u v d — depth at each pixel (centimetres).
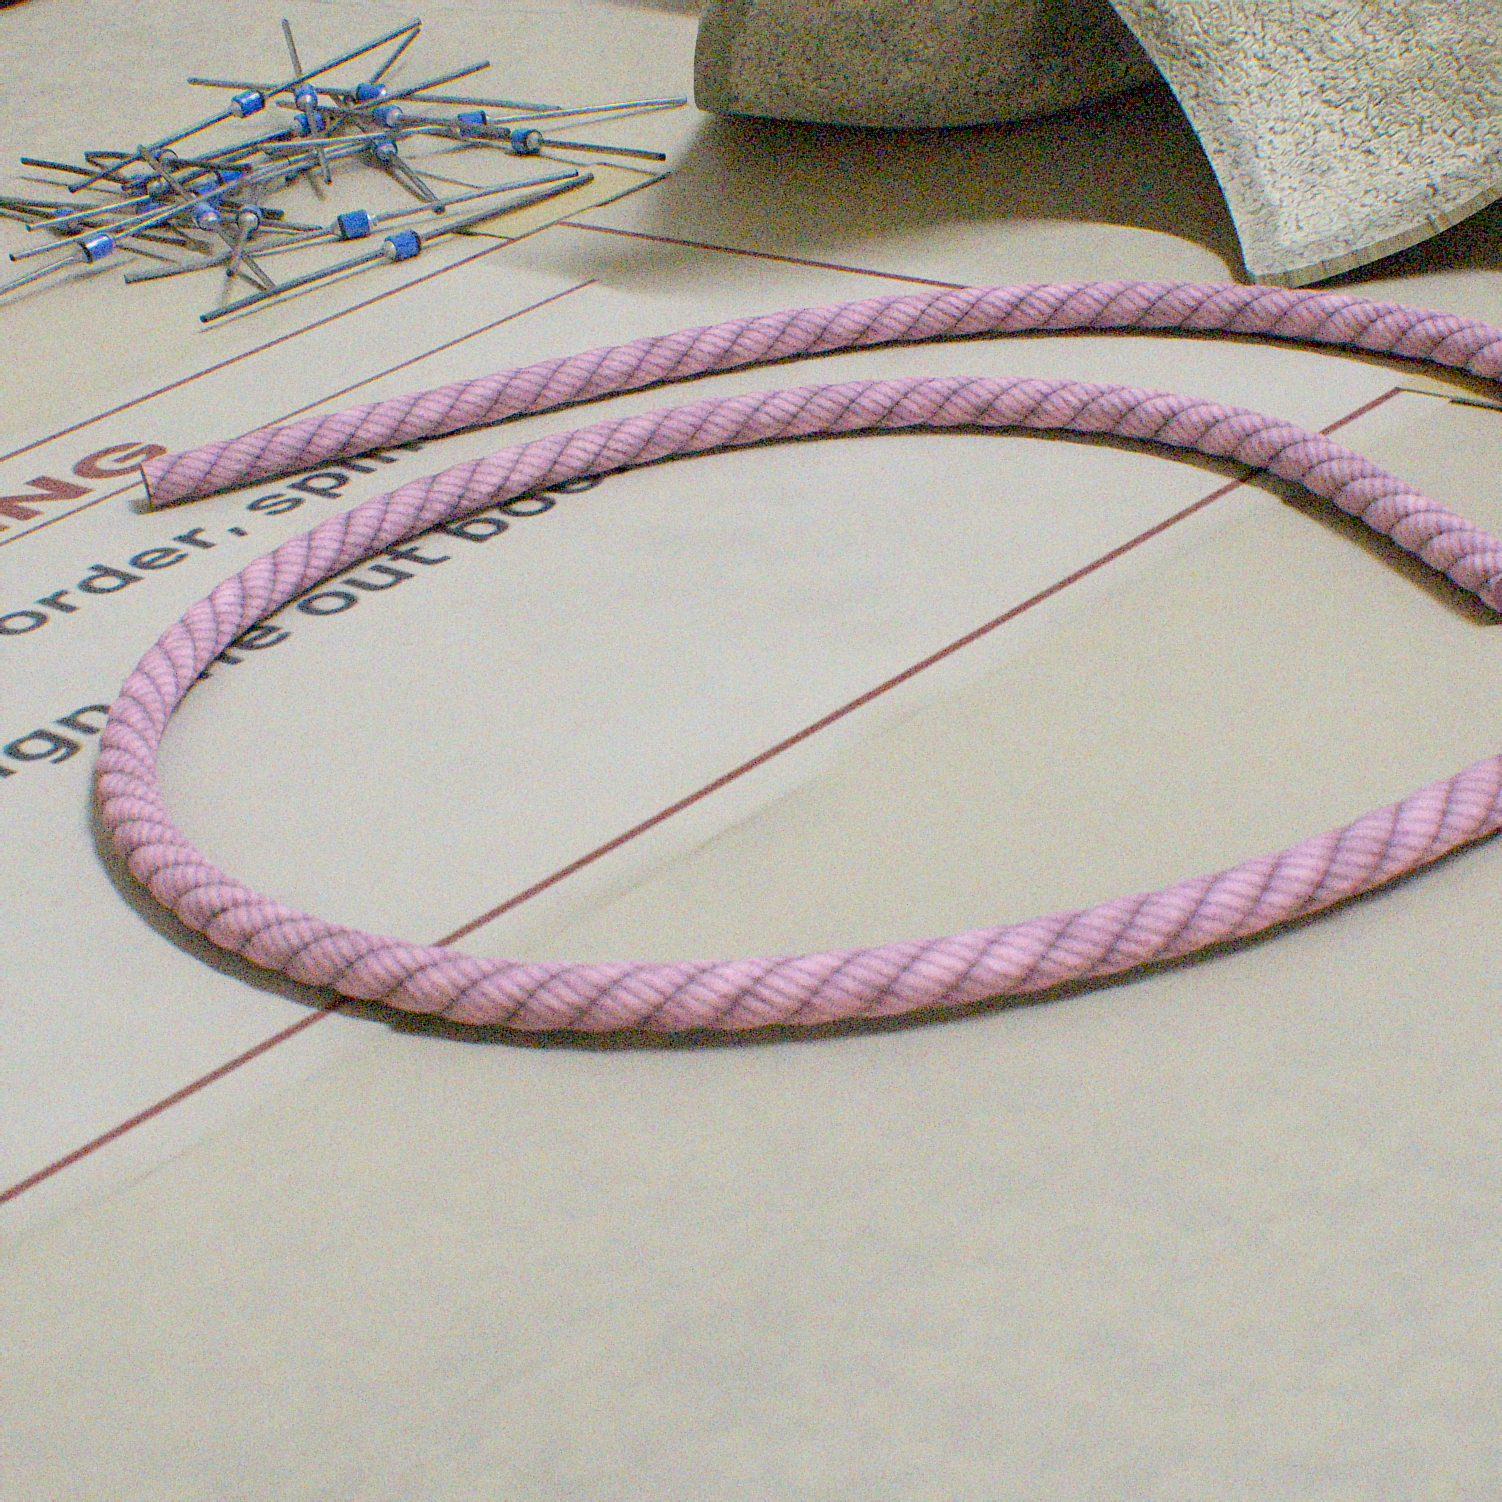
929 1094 24.3
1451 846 25.9
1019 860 27.2
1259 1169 22.8
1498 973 24.6
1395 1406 20.4
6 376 42.5
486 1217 23.7
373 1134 24.9
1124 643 30.5
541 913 27.5
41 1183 25.0
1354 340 35.8
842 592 32.4
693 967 25.3
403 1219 23.9
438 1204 24.0
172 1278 23.6
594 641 32.2
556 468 35.8
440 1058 25.8
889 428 36.1
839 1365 21.6
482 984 25.7
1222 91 39.8
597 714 30.8
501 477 35.5
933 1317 21.9
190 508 37.1
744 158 46.1
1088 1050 24.5
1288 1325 21.2
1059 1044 24.6
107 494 37.9
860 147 45.7
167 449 39.0
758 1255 22.8
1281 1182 22.6
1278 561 31.6
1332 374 35.5
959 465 34.8
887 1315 22.0
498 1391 21.9
